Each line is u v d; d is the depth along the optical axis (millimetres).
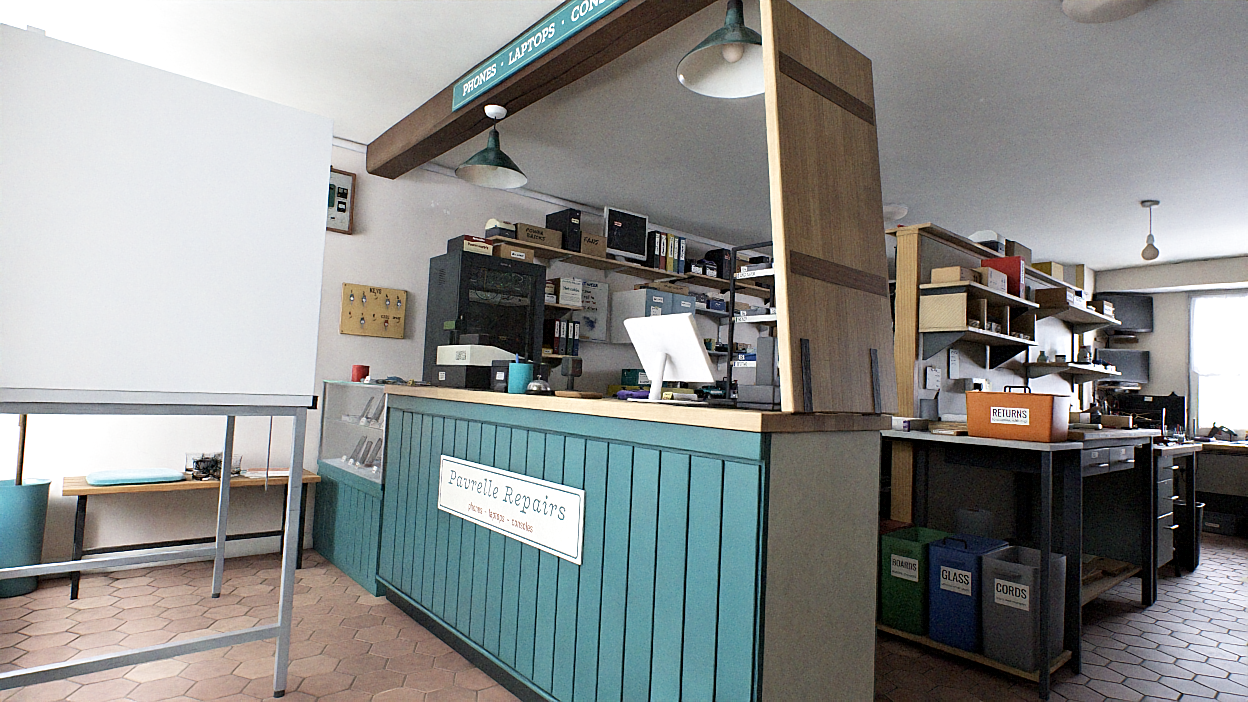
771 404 1466
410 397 2721
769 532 1356
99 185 1689
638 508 1617
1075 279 6076
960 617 2427
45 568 2432
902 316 3080
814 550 1462
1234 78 2639
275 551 3528
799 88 1490
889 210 4550
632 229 4973
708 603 1424
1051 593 2349
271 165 1954
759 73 1901
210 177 1850
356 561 3088
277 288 1961
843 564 1540
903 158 3684
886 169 3874
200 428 3321
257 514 3485
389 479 2871
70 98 1653
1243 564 4341
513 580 2028
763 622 1339
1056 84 2757
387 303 3919
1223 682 2408
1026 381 3971
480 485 2212
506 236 4182
